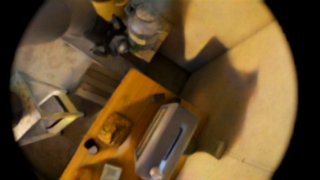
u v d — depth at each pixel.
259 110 0.458
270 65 0.514
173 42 1.372
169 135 0.446
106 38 0.368
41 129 1.354
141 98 0.720
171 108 0.476
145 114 0.712
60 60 1.494
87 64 1.546
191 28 1.065
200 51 1.265
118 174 0.607
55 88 1.163
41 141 1.336
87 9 0.237
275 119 0.372
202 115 0.768
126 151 0.670
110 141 0.597
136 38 0.887
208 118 0.768
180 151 0.445
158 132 0.453
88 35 0.296
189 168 0.649
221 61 1.061
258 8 0.612
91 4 0.248
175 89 1.693
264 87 0.491
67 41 1.249
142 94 0.724
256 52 0.662
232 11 0.737
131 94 0.714
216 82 0.938
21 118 0.651
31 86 1.392
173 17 1.060
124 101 0.702
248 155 0.397
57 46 1.508
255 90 0.533
